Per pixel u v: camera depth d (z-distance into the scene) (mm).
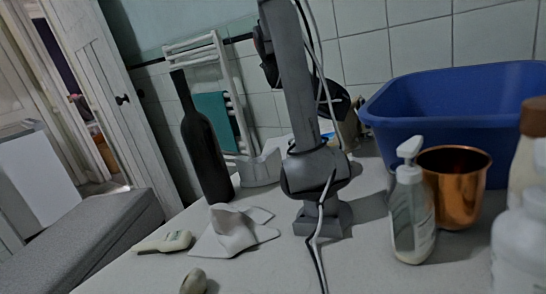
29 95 3155
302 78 433
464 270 383
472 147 436
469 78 701
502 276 258
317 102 524
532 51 650
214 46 1149
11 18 2774
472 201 403
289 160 501
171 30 1408
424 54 781
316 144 477
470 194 398
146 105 1879
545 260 223
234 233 536
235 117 1302
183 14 1307
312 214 525
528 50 653
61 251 1398
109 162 3566
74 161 3487
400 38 800
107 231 1509
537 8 618
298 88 437
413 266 408
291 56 418
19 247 1884
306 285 424
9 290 1217
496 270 264
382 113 672
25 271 1318
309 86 444
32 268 1325
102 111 2116
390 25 802
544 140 243
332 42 926
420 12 746
